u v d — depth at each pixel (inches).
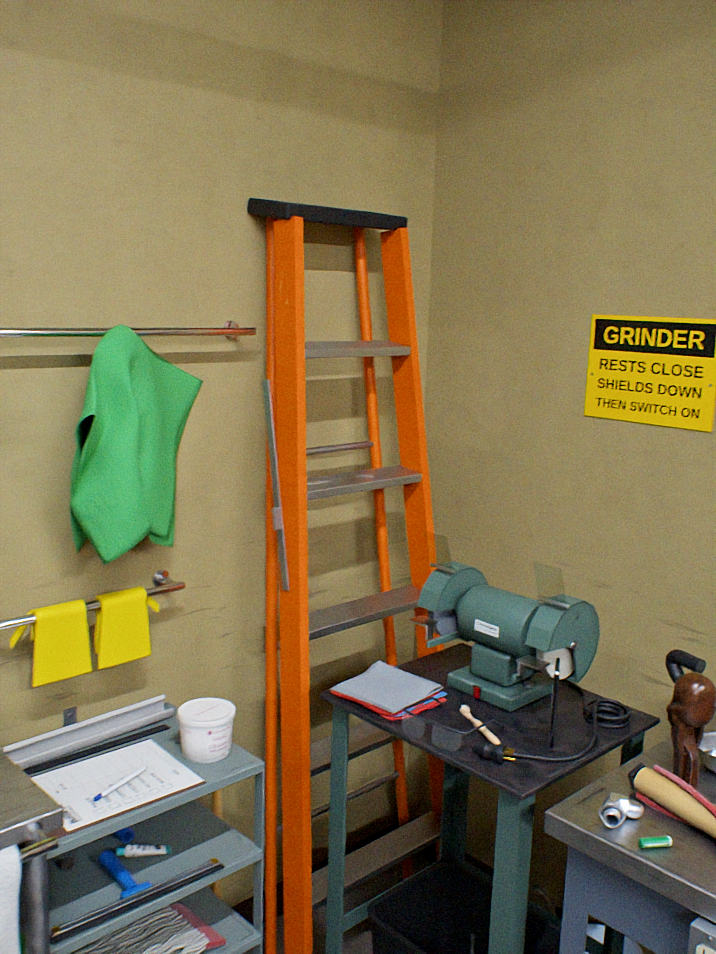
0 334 65.97
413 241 97.50
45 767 72.22
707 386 78.37
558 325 88.84
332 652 99.19
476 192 94.29
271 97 82.37
